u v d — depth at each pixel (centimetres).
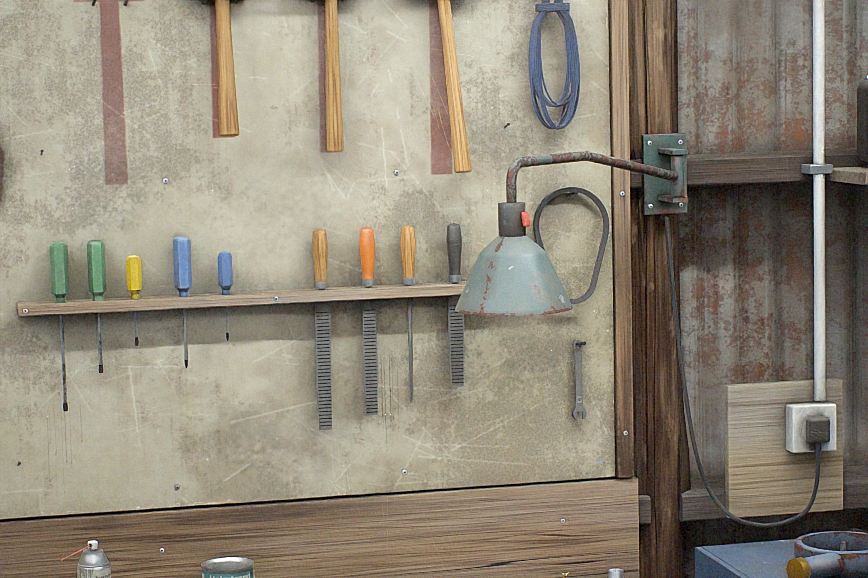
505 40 354.4
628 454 365.9
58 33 338.0
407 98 351.7
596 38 357.9
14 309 340.9
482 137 355.3
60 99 339.1
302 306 351.4
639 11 363.6
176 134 343.8
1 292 340.2
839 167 371.4
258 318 349.9
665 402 371.5
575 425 364.2
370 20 349.0
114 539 348.0
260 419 351.8
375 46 349.6
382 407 356.2
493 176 356.4
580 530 366.0
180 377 348.1
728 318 386.9
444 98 353.1
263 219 348.4
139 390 346.8
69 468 345.5
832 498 376.6
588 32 357.5
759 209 386.6
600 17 357.7
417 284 353.4
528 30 355.1
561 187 359.2
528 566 364.5
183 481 350.0
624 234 361.6
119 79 340.9
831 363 393.4
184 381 348.3
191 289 347.0
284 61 346.5
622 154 360.0
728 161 367.7
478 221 356.6
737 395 370.5
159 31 341.5
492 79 354.6
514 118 356.2
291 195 349.1
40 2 336.9
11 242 339.7
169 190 344.5
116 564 348.5
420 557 360.0
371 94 350.3
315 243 346.8
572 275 361.3
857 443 396.8
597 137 359.7
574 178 359.6
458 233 351.8
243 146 346.5
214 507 351.6
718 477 386.7
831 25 386.3
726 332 387.2
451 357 354.6
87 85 339.9
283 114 347.4
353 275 352.8
